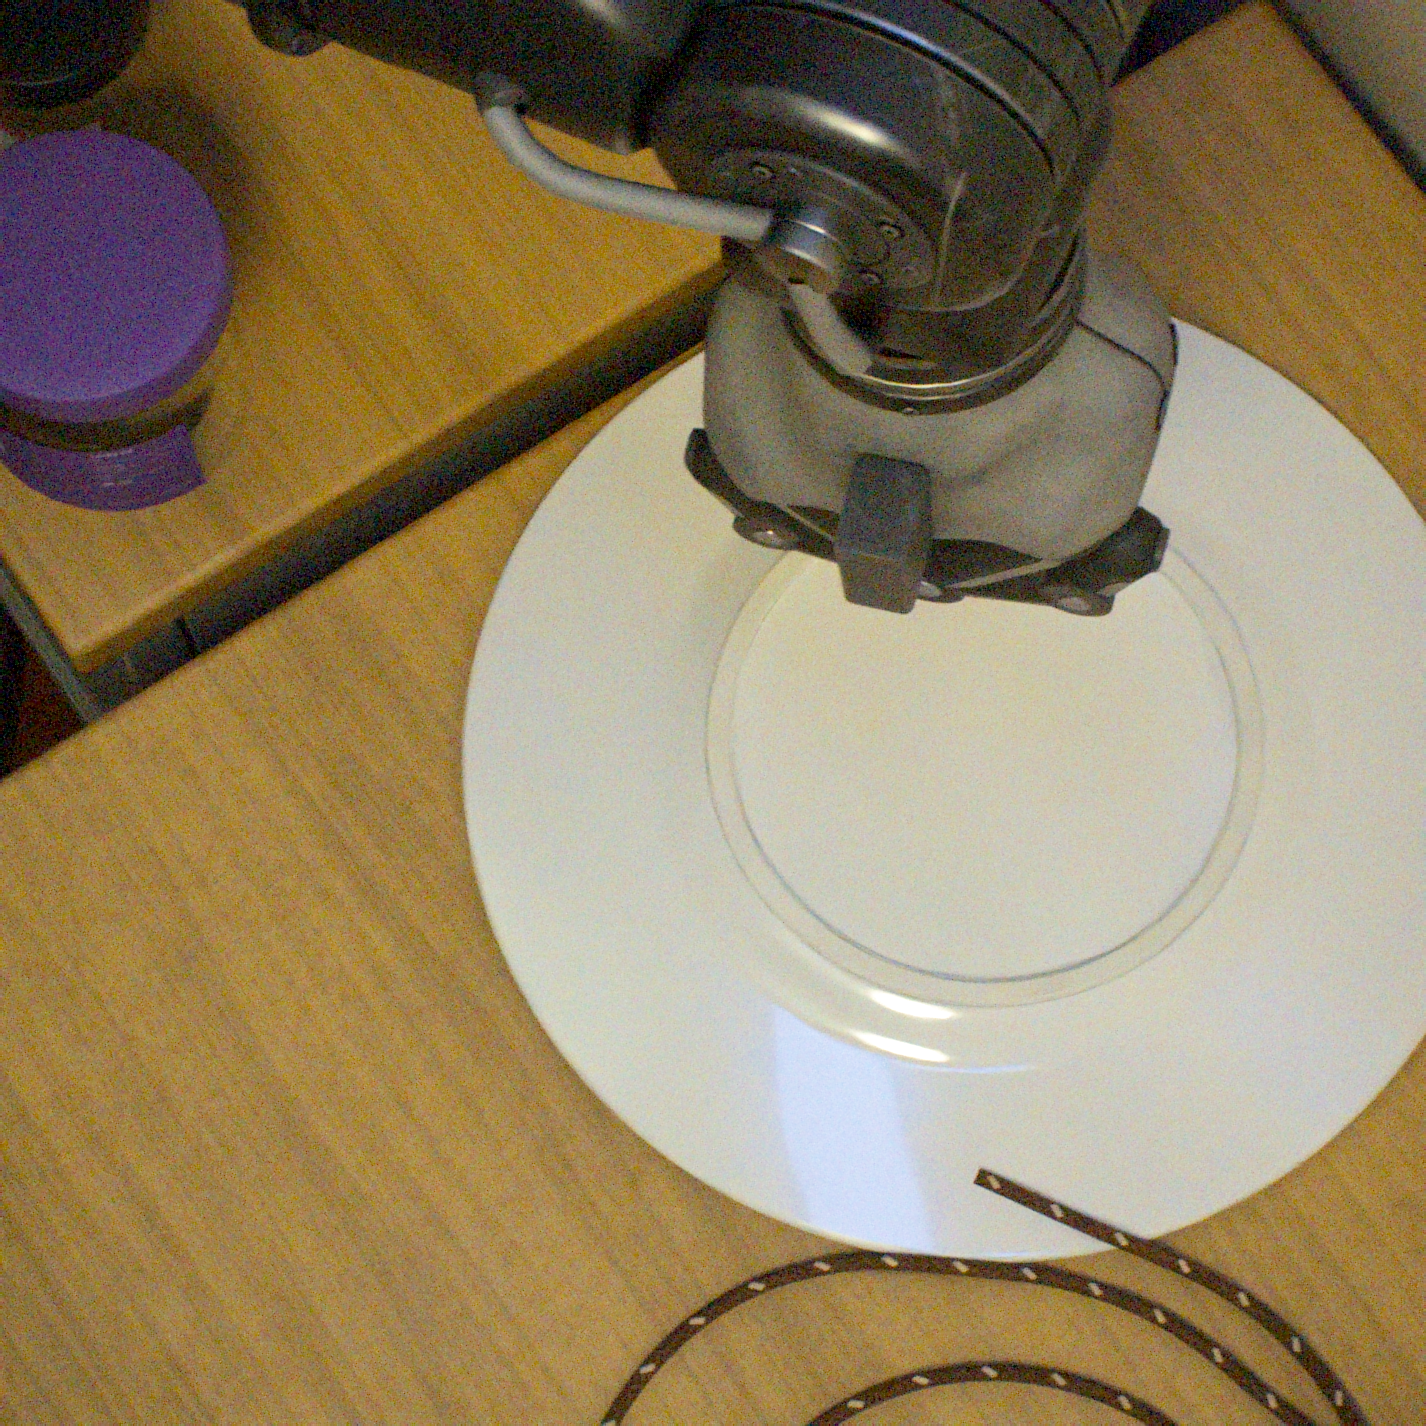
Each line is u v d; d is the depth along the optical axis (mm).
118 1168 1036
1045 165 675
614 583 1072
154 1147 1037
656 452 1084
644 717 1059
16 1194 1034
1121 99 1120
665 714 1057
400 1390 1020
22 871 1058
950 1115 1030
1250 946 1041
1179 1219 1027
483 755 1061
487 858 1053
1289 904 1044
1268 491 1079
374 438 1145
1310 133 1118
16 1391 1019
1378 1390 1019
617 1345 1023
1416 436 1092
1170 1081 1033
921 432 783
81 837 1061
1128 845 1042
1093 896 1038
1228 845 1039
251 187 1167
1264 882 1043
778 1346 1023
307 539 1176
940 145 657
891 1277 1028
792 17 662
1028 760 1049
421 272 1160
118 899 1056
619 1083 1036
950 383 762
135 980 1050
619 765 1056
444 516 1086
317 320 1156
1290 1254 1029
